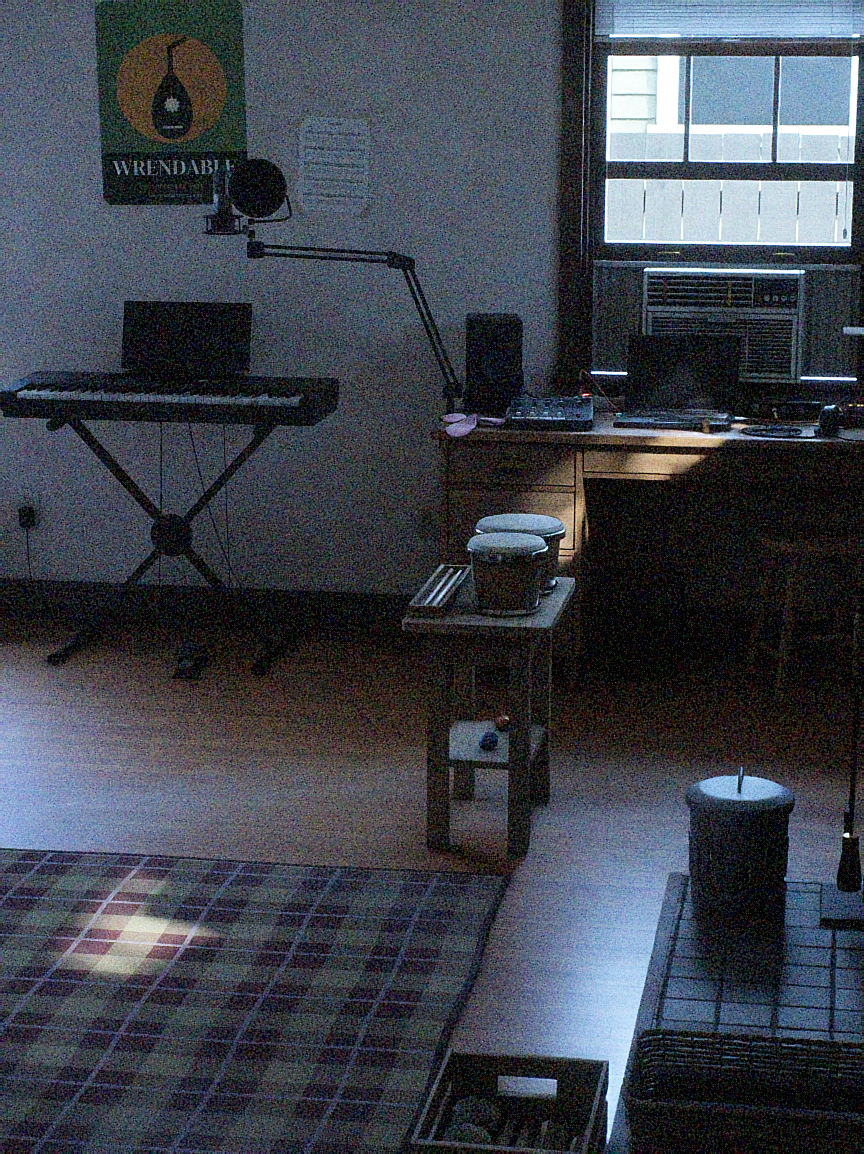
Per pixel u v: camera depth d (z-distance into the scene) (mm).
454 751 5392
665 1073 3760
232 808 5620
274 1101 4028
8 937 4777
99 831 5450
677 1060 3844
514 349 6834
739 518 7096
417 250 7095
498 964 4655
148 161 7179
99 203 7235
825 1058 4210
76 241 7273
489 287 7080
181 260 7228
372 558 7322
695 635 7177
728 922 4876
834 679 6806
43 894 5023
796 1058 3810
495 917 4909
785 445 6383
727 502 7092
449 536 6626
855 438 6404
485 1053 3923
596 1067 3886
